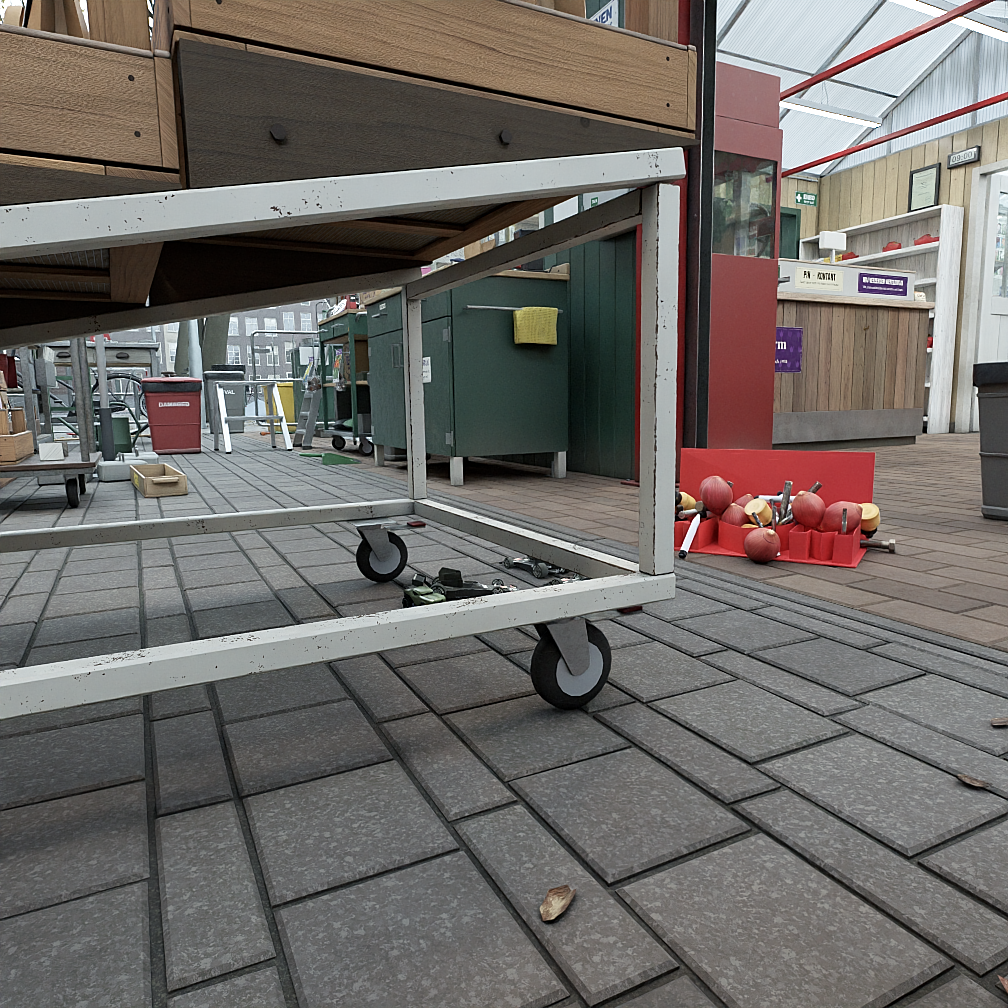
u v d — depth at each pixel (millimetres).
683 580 1393
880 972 443
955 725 772
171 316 1209
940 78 6078
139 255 805
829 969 446
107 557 1690
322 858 563
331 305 7939
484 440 3008
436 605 704
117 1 532
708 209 2720
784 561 1537
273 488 2994
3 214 495
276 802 644
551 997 432
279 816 622
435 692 878
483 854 565
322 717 813
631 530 1921
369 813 624
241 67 554
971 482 2814
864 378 4586
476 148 649
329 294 1325
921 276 6285
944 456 3967
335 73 586
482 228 1144
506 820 610
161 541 1874
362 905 510
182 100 548
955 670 922
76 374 2413
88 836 598
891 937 472
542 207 1023
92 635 1120
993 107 5733
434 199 635
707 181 2714
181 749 746
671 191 753
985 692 853
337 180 595
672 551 810
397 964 457
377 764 717
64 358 6006
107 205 522
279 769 700
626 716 805
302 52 584
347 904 511
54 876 548
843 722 787
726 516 1663
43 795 660
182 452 5097
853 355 4519
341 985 441
